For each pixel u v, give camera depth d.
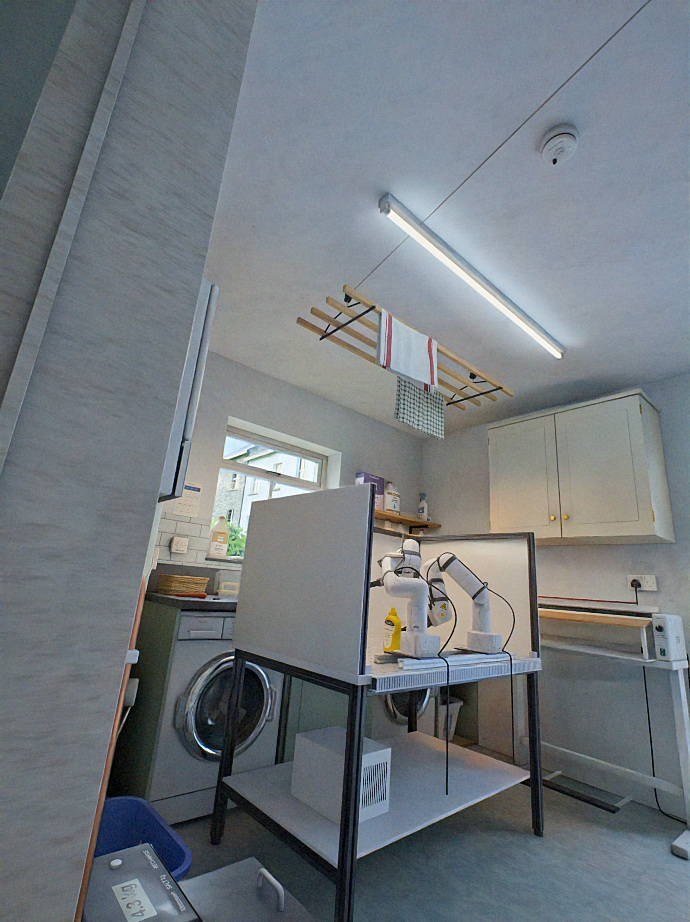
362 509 1.553
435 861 1.735
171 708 1.887
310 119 1.427
